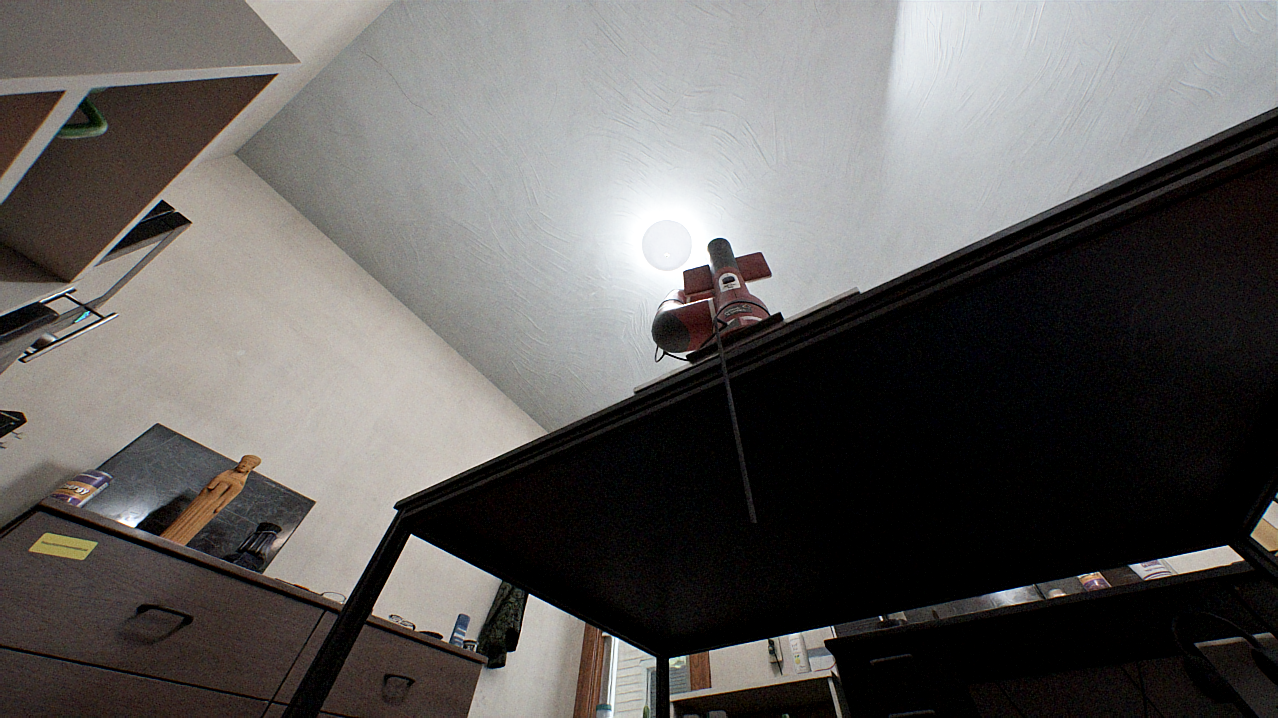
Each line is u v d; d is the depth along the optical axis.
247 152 2.044
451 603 2.126
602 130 2.008
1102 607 1.262
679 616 1.477
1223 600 1.241
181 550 1.073
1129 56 1.854
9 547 0.869
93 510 1.148
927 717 1.261
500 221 2.283
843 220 2.310
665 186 2.179
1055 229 0.566
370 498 1.978
